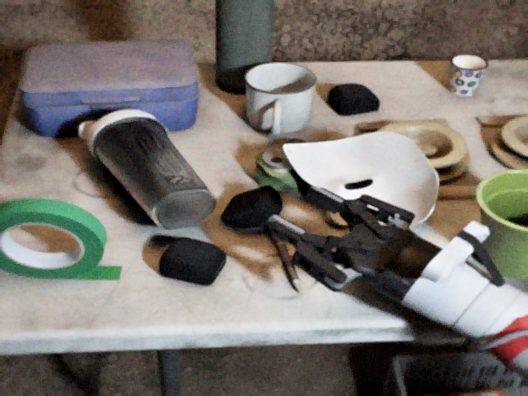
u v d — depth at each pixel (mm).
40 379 1647
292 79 1167
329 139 1141
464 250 758
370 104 1184
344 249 818
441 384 1661
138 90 1082
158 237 970
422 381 1576
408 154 1002
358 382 1660
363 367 1691
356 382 1660
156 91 1086
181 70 1109
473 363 1539
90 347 868
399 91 1247
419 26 1807
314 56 1822
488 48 1848
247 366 1686
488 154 1122
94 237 858
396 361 1503
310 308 885
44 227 979
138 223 989
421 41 1824
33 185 1043
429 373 1555
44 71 1097
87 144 1039
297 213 1012
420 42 1824
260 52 1178
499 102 1229
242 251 955
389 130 1105
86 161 1086
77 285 904
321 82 1262
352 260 808
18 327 854
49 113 1090
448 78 1282
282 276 923
